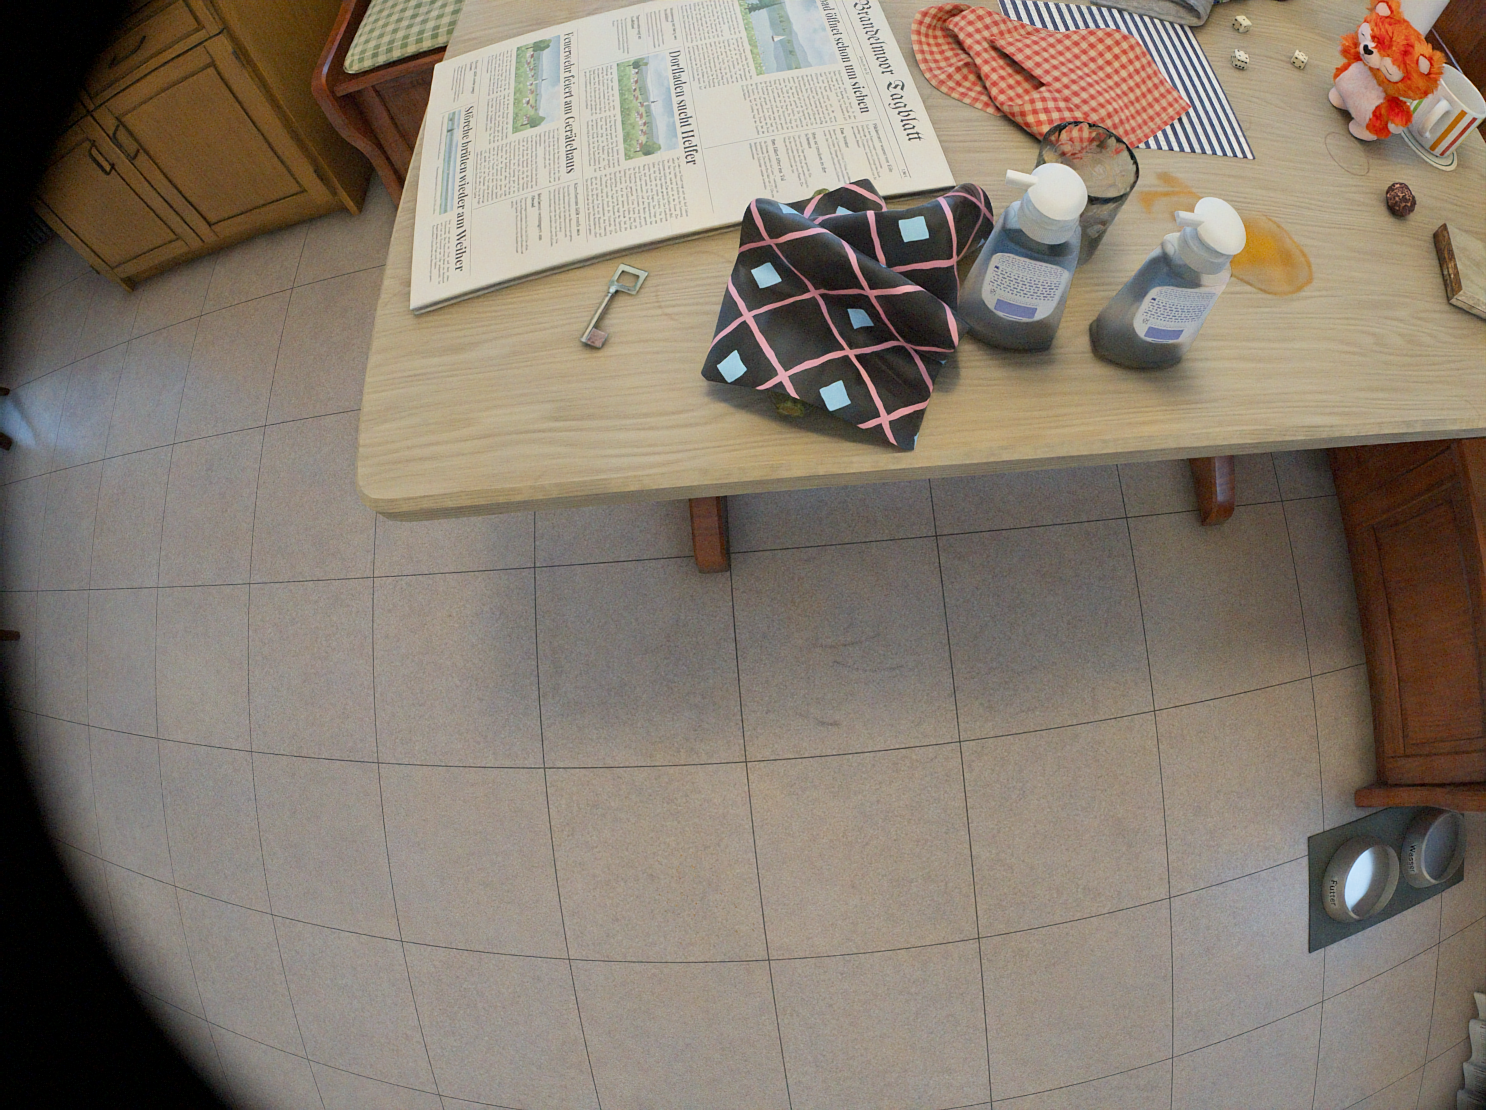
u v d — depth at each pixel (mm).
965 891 1159
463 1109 972
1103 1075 1059
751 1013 1083
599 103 618
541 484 533
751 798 1189
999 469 580
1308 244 626
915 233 518
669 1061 1046
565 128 609
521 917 1105
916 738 1227
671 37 644
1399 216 650
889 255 529
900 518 1326
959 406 562
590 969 1088
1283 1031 1074
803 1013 1088
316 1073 945
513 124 610
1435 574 1048
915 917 1144
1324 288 613
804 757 1212
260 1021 961
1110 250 607
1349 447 1280
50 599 1161
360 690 1193
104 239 1151
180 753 1113
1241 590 1315
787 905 1142
